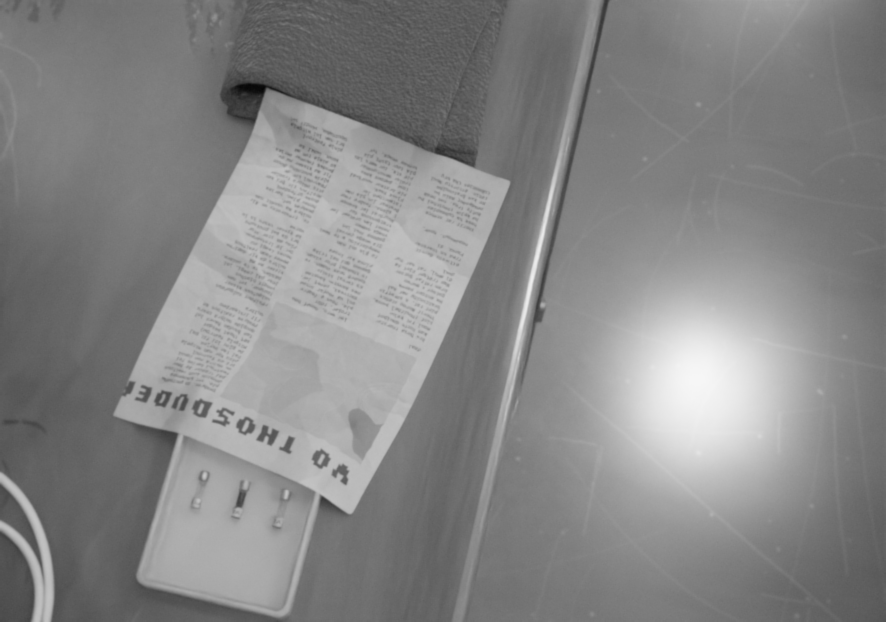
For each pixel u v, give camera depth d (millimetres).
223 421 731
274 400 735
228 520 726
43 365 755
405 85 799
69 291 769
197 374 744
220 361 752
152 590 717
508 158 799
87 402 749
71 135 801
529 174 796
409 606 715
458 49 807
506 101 811
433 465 740
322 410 734
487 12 815
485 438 745
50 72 814
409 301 769
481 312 768
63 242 779
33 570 714
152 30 824
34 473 736
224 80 794
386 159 793
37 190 789
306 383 746
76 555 722
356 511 731
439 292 771
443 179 793
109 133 801
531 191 792
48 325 763
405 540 727
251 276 773
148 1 830
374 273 774
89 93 810
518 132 804
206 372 745
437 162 790
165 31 824
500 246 781
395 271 775
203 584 715
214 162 796
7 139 799
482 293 772
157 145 799
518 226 785
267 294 769
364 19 811
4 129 801
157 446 741
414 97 796
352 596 717
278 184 791
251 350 758
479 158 799
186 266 774
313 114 790
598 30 897
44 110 806
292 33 790
